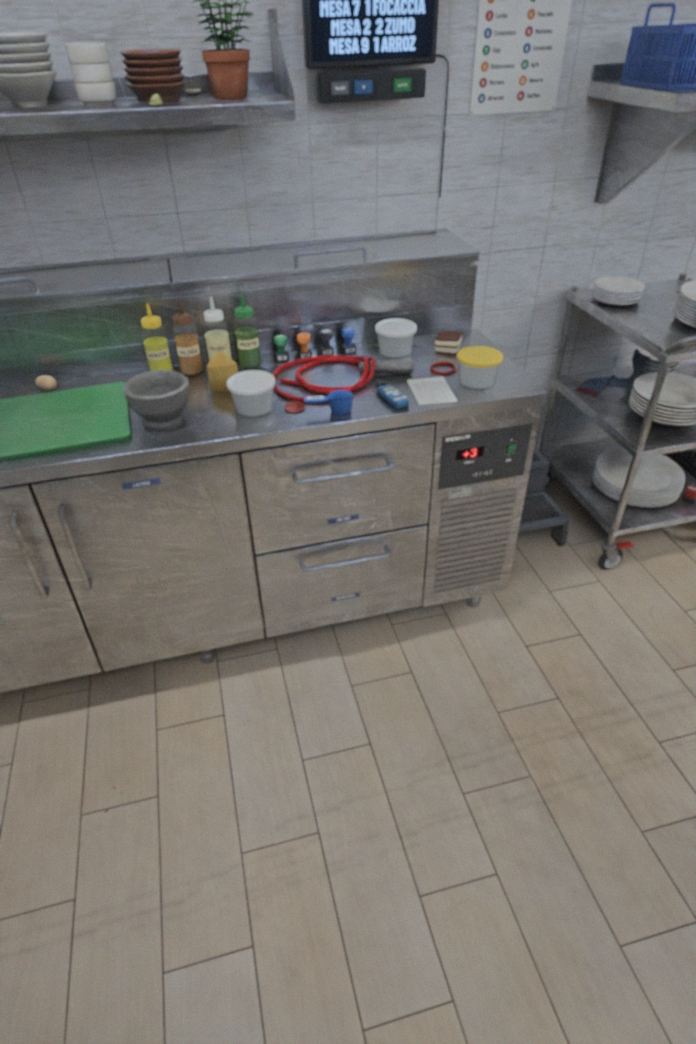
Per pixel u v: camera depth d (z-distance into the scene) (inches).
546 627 87.47
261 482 64.73
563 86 77.46
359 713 77.39
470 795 69.13
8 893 62.52
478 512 75.09
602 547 93.97
